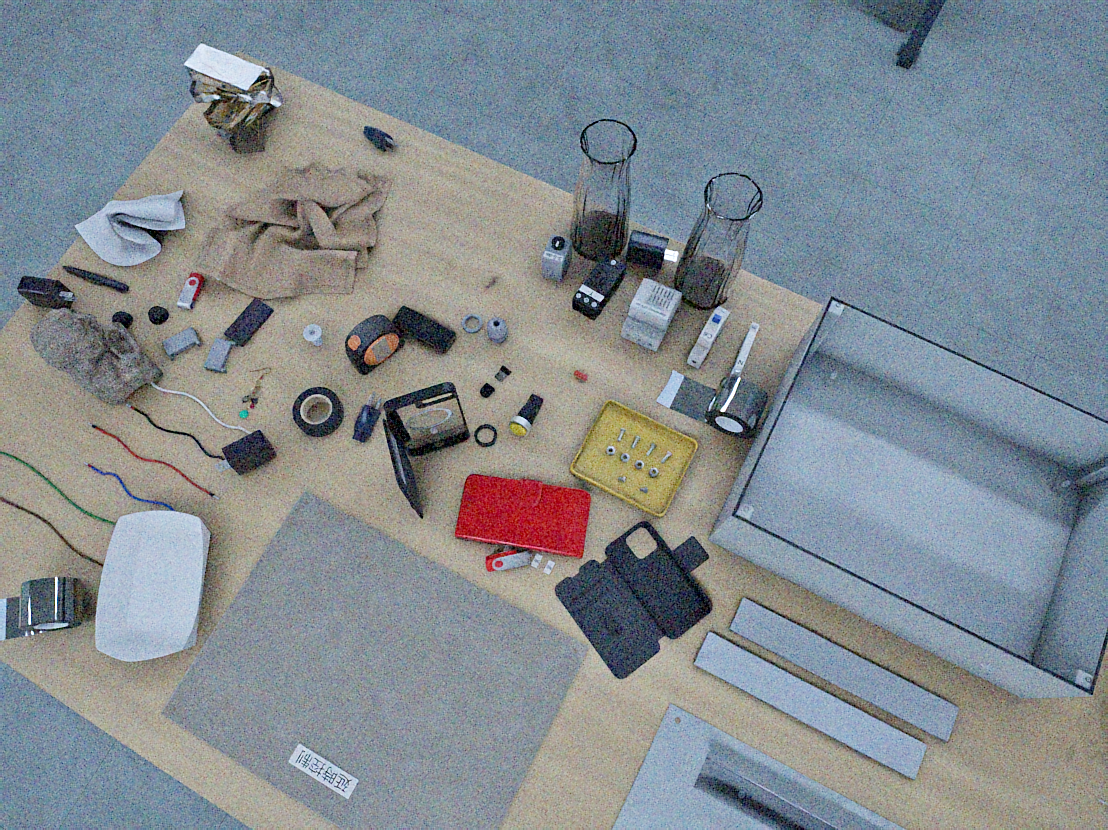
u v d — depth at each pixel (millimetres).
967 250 2090
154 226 1101
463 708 895
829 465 988
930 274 2065
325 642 922
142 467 999
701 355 1008
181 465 1000
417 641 922
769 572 946
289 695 902
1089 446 921
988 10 2392
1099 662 779
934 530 957
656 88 2288
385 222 1124
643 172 2185
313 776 867
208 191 1146
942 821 848
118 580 922
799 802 855
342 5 2417
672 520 969
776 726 885
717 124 2241
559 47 2347
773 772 867
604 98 2277
